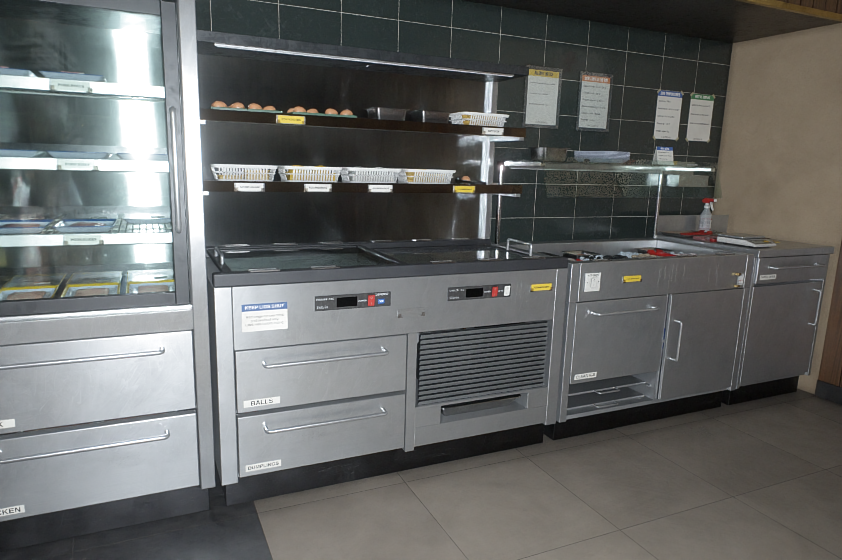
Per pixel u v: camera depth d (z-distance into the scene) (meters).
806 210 3.598
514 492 2.430
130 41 2.369
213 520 2.183
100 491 2.016
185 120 1.907
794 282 3.629
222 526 2.149
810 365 3.578
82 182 2.393
